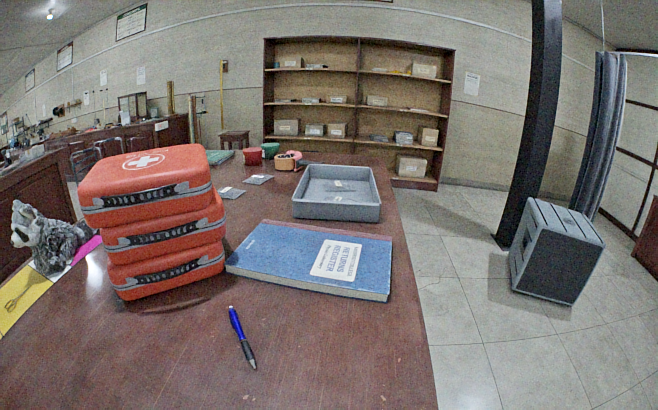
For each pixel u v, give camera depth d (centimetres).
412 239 222.9
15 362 17.9
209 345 36.4
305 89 321.3
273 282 51.3
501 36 255.4
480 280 173.4
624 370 76.2
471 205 296.3
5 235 106.1
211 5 270.5
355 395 31.0
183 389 28.4
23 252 128.0
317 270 52.1
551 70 139.6
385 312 45.6
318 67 278.5
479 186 355.2
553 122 157.9
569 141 300.8
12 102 331.7
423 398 30.0
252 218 75.1
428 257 199.5
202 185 41.1
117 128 281.5
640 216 212.4
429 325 138.5
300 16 277.5
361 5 263.5
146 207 37.0
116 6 237.8
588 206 190.8
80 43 282.4
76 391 21.1
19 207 31.3
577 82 256.5
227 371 32.7
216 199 47.7
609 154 159.4
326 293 49.5
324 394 31.0
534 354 110.1
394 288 51.5
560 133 298.9
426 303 154.7
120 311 38.5
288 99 298.7
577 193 207.7
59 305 34.5
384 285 48.8
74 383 22.1
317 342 39.3
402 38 279.9
